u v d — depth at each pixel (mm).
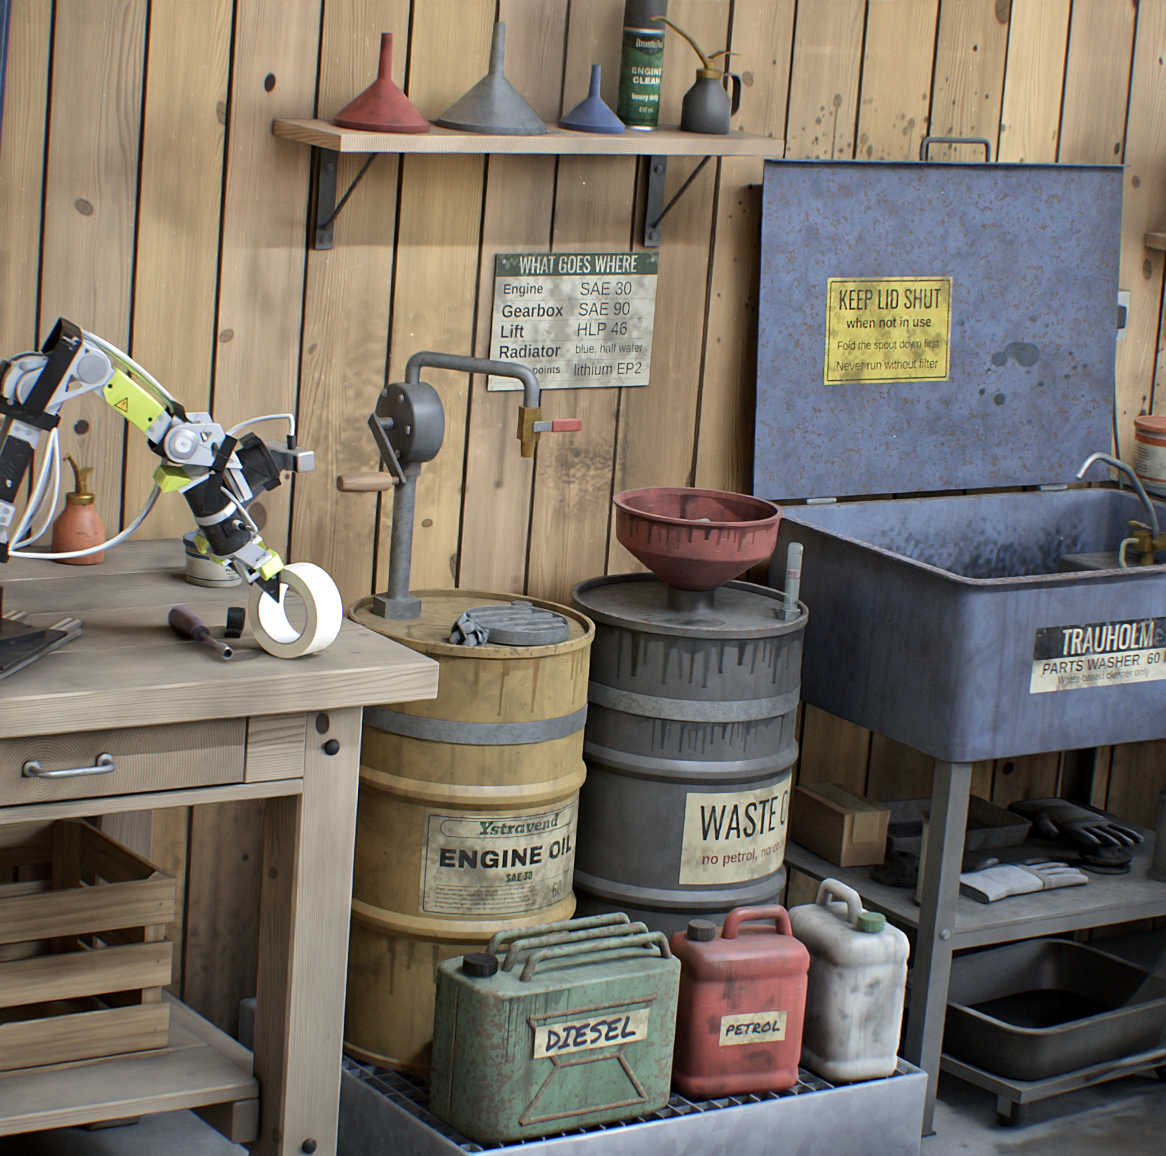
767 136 5493
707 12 5377
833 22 5517
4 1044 4485
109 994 4751
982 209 5682
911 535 5659
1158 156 5974
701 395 5536
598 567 5499
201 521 4326
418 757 4891
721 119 5266
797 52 5490
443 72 5135
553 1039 4747
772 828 5212
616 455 5471
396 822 4923
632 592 5304
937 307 5656
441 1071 4787
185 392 5014
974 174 5662
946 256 5652
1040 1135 5340
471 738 4873
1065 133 5843
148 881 4558
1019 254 5740
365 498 5228
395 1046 4988
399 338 5197
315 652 4456
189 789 4341
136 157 4884
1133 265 5997
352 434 5190
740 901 5180
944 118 5686
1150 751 6288
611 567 5514
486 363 4918
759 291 5451
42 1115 4394
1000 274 5722
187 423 4272
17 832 4761
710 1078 4966
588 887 5188
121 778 4272
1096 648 5258
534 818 4942
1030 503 5790
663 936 4868
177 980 5230
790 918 5152
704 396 5538
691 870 5144
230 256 5004
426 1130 4790
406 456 4947
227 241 4996
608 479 5471
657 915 5158
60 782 4224
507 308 5286
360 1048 5022
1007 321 5745
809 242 5491
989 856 5626
